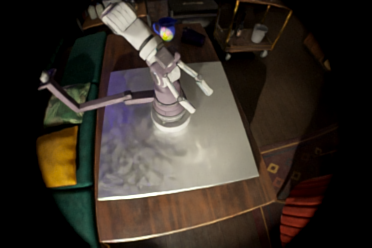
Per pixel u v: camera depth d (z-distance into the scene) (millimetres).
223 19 2356
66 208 666
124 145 541
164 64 205
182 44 837
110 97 466
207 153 539
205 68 732
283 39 2205
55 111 821
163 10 2435
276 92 1658
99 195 459
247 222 1065
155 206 467
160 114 485
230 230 1039
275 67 1857
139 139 554
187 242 996
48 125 832
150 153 532
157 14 2360
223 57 1795
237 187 502
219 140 563
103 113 616
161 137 561
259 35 1658
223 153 541
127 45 826
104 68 737
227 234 1025
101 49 1255
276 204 1120
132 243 971
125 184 480
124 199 472
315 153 1327
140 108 615
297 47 2139
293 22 2613
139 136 560
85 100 938
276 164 1274
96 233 666
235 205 475
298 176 1225
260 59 1910
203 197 485
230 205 475
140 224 440
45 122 817
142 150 536
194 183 491
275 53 2000
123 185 479
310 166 1267
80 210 673
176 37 868
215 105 635
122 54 788
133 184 482
